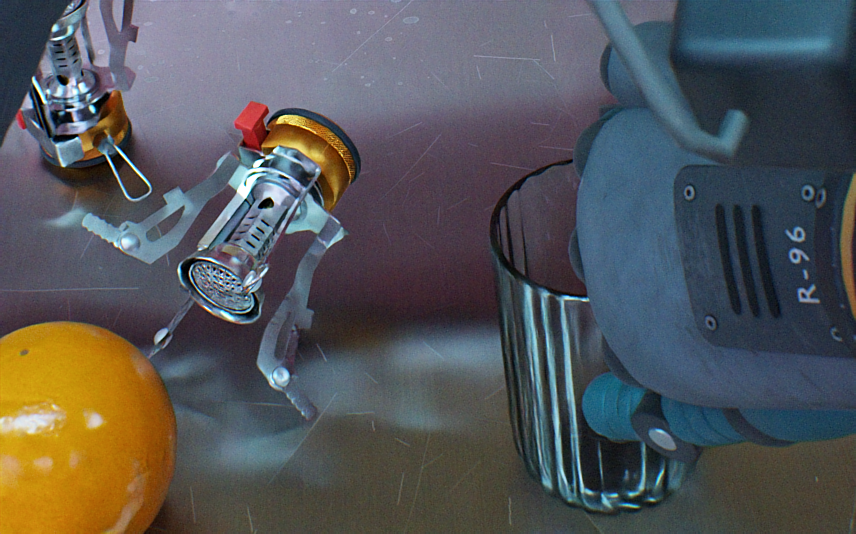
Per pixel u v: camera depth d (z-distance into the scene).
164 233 0.710
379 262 0.680
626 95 0.356
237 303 0.617
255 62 0.800
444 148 0.733
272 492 0.594
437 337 0.643
